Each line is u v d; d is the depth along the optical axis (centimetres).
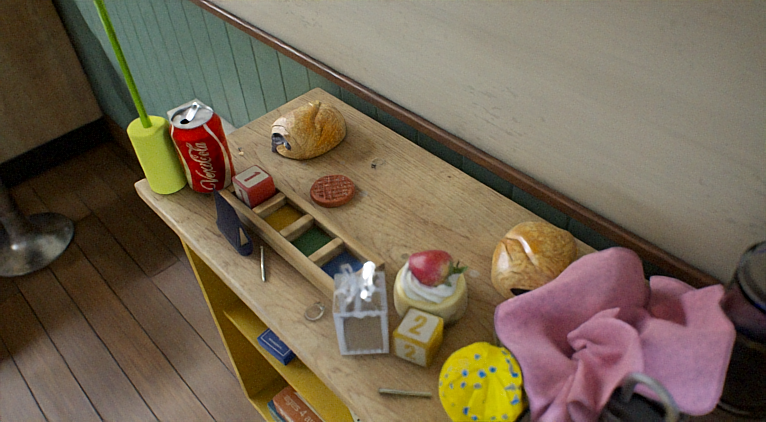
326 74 101.5
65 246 210.7
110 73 209.7
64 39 223.9
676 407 46.4
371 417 59.3
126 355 178.0
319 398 96.1
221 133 80.1
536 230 68.9
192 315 186.7
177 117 79.4
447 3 74.3
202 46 137.4
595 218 72.7
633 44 58.7
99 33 194.6
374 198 81.5
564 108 69.0
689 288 63.8
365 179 84.4
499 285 67.7
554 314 60.8
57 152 242.4
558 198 75.6
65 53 226.5
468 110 81.4
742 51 51.6
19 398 170.3
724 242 62.4
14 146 230.9
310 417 113.9
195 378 170.8
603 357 55.3
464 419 53.6
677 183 63.0
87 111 242.7
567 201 75.0
